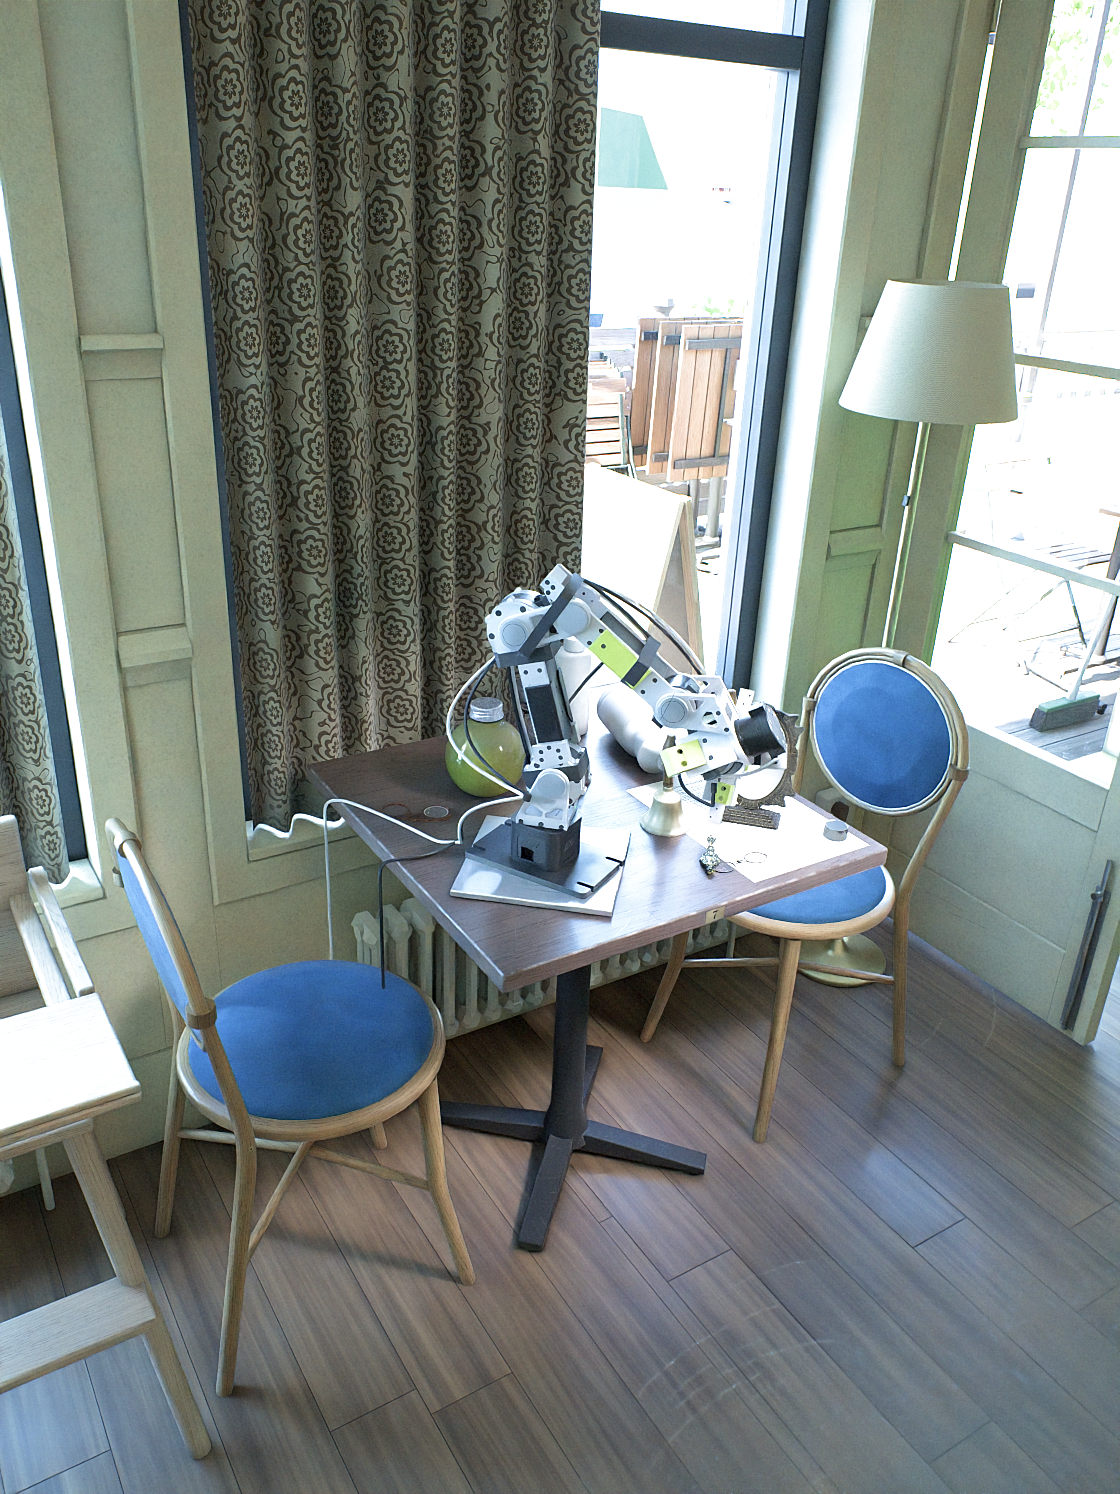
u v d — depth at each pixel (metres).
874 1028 2.642
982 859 2.744
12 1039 1.353
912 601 2.762
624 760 2.129
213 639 1.928
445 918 1.663
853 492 2.580
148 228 1.647
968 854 2.777
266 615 2.002
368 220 1.887
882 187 2.311
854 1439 1.764
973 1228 2.136
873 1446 1.755
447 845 1.800
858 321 2.384
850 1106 2.411
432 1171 1.874
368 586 2.093
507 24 1.848
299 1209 2.115
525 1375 1.837
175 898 2.082
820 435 2.459
